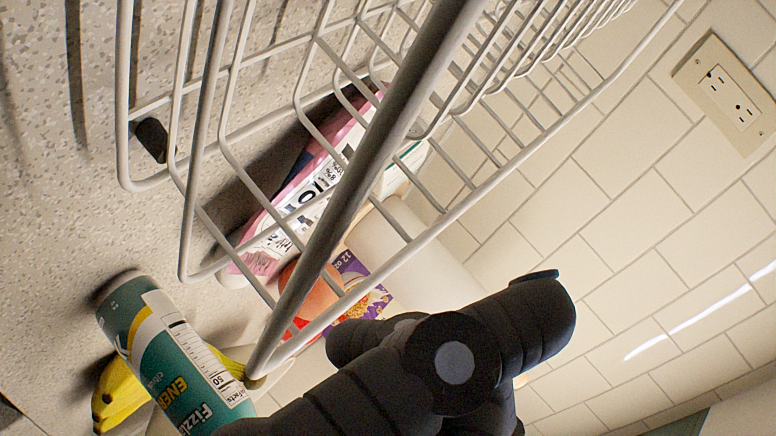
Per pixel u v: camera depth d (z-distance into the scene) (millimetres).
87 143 230
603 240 674
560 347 136
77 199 255
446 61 82
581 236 696
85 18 174
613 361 753
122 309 339
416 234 715
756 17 418
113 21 186
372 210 716
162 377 329
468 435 130
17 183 208
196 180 168
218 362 355
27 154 201
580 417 857
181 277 223
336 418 111
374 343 187
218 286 547
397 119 92
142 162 278
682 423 689
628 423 786
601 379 786
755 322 560
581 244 701
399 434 114
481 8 74
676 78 507
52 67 179
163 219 347
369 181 107
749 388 599
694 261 592
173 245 389
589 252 698
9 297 263
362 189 109
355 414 112
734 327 585
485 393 121
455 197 818
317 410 112
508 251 797
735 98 468
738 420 566
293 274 145
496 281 844
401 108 90
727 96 473
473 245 841
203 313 580
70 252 285
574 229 698
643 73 535
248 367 208
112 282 348
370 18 342
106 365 452
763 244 516
